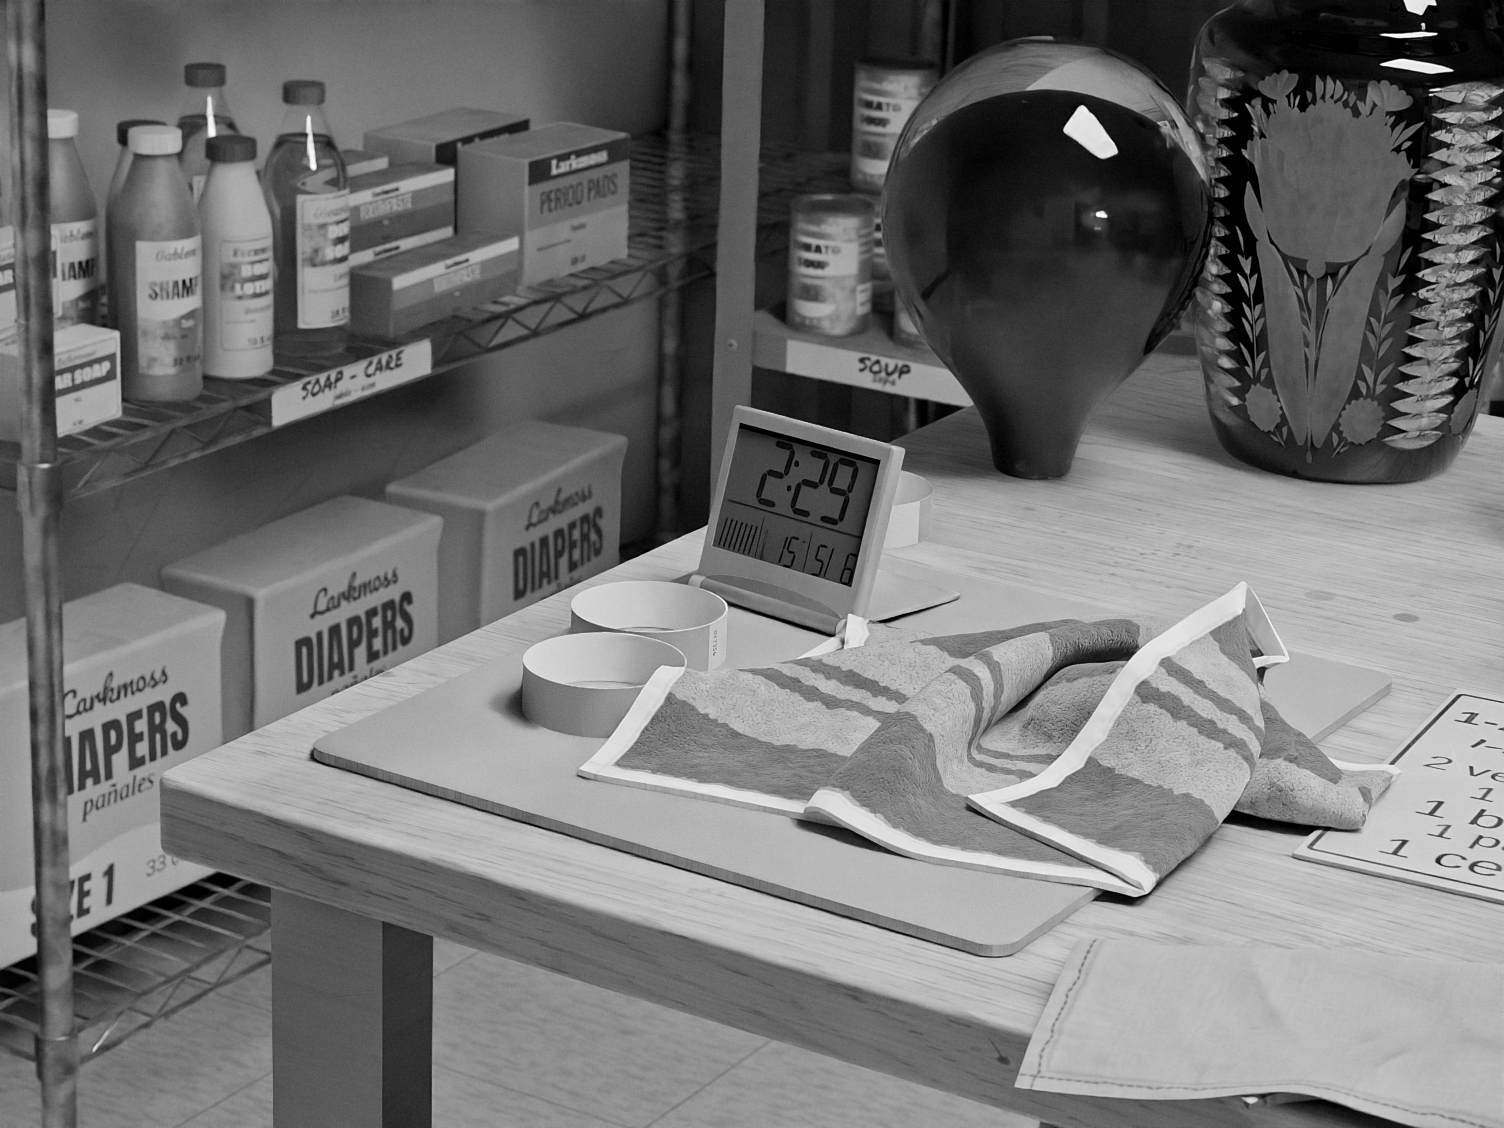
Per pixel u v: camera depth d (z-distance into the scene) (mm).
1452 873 1177
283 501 3225
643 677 1312
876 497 1364
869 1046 1090
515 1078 2894
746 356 3150
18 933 2687
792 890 1140
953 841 1175
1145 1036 1050
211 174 2634
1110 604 1436
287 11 3093
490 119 3096
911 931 1118
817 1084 2903
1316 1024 1059
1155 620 1309
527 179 2944
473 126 3064
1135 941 1088
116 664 2708
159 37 2954
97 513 3005
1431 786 1251
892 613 1386
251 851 1208
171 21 2963
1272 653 1309
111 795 2732
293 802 1206
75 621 2762
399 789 1220
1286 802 1205
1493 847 1200
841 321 3132
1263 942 1124
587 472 3244
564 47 3473
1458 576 1487
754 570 1398
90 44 2883
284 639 2890
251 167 2640
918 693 1228
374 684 1318
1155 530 1533
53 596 2479
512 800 1202
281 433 3203
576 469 3221
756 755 1243
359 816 1196
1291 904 1153
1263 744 1228
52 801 2524
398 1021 1253
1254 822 1219
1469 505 1585
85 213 2610
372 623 2989
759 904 1138
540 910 1146
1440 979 1080
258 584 2862
